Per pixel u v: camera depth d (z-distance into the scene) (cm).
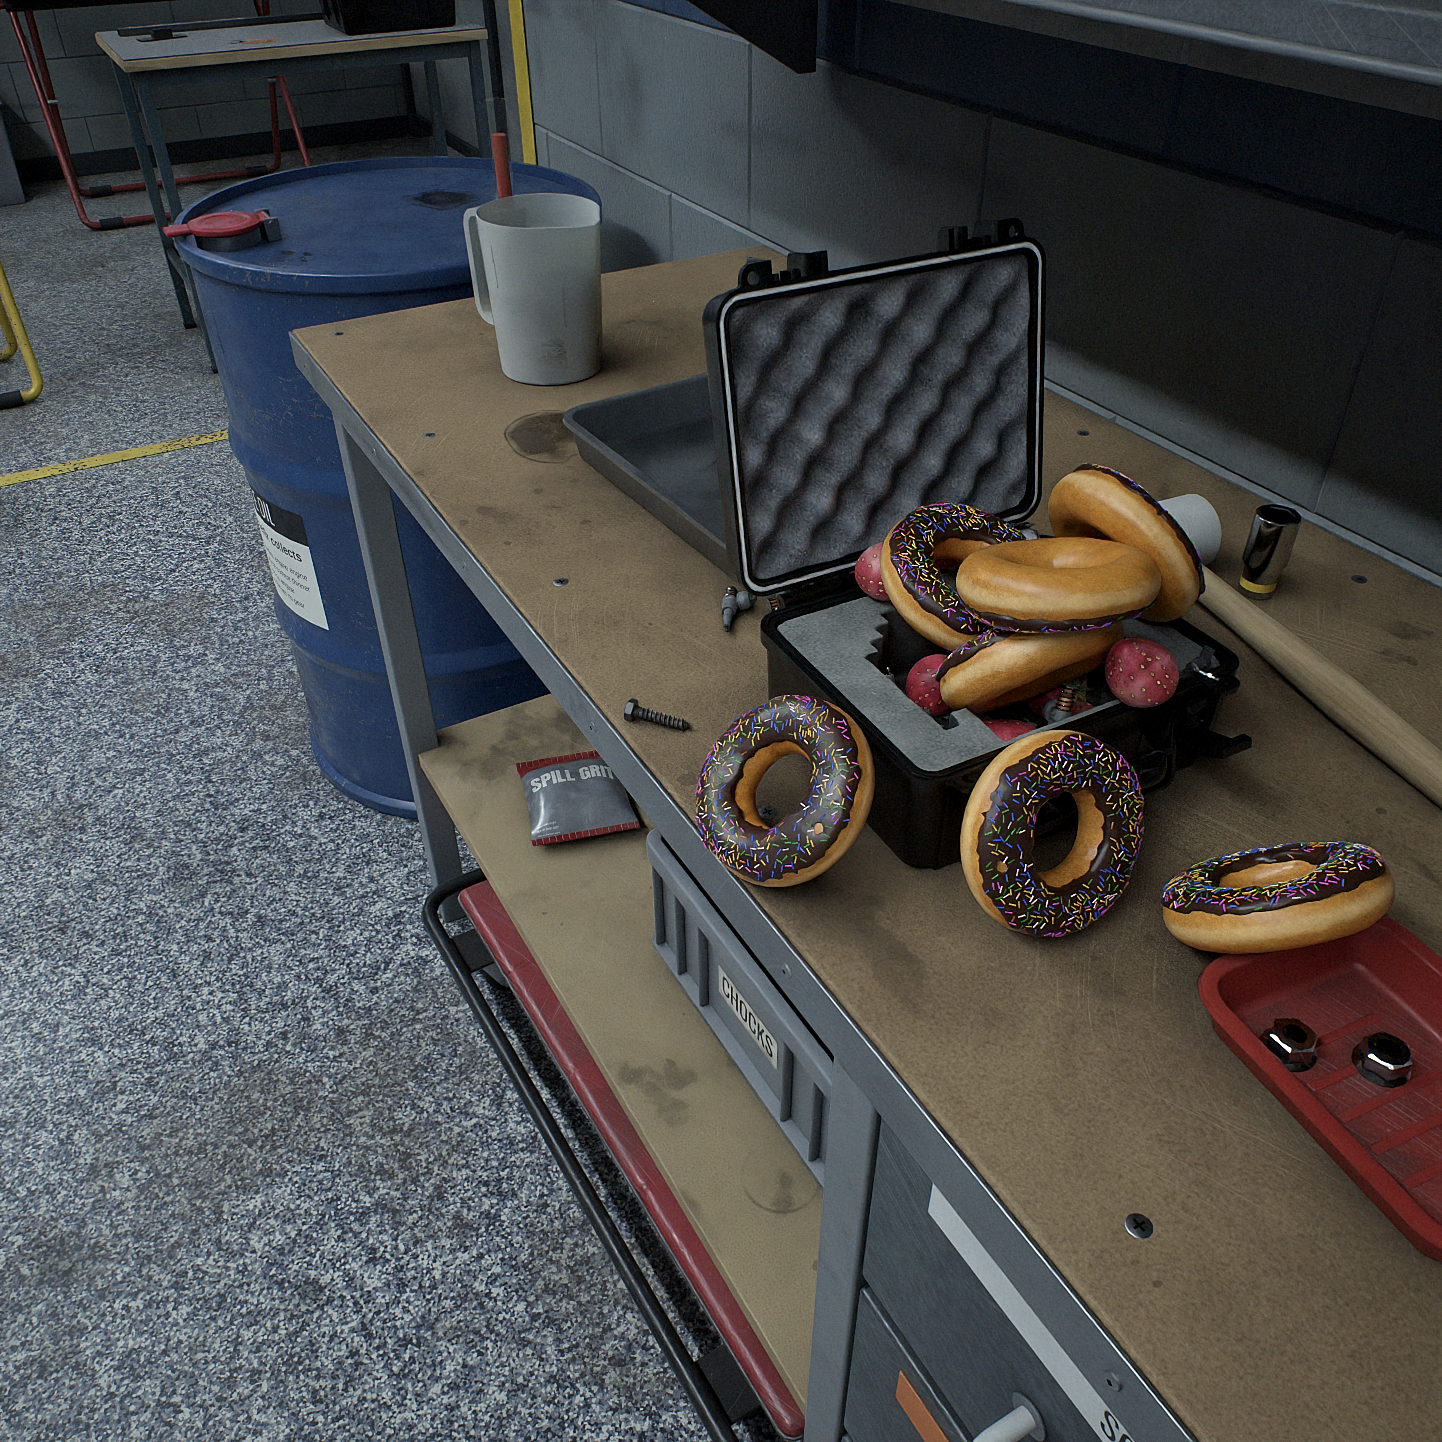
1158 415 108.6
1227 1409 44.6
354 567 172.5
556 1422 127.0
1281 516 86.1
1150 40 97.5
